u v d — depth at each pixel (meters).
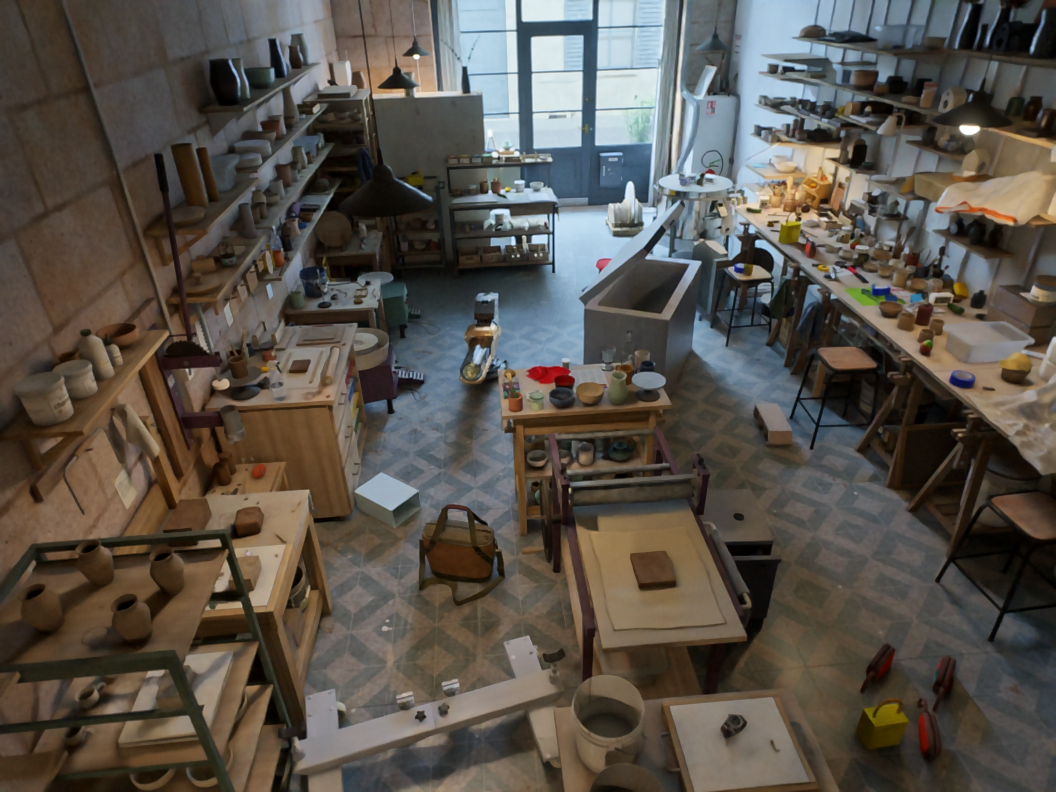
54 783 2.348
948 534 4.007
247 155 4.262
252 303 4.660
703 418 5.111
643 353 4.013
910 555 3.870
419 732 2.808
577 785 1.961
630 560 2.685
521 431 3.689
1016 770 2.833
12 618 2.024
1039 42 3.633
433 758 2.922
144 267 3.195
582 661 2.697
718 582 2.579
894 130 4.883
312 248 6.476
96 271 2.793
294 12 6.400
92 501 2.659
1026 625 3.447
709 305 6.413
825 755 2.897
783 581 3.724
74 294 2.634
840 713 3.058
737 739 2.020
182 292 3.102
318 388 3.855
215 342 3.975
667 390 5.207
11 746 2.159
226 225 4.272
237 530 2.977
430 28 8.408
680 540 2.772
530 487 4.226
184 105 3.773
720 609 2.469
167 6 3.649
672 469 3.222
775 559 3.244
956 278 4.904
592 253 8.249
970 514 3.755
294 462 3.948
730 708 2.105
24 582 2.146
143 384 3.096
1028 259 4.265
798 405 5.234
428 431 5.049
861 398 5.073
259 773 2.558
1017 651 3.318
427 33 8.434
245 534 2.997
